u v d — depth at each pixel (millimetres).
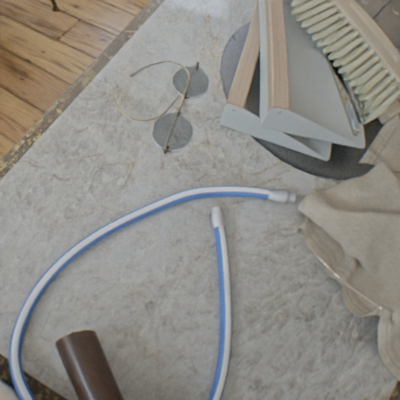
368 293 328
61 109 520
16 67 1618
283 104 418
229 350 308
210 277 371
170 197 423
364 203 389
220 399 270
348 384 262
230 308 337
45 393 296
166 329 337
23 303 358
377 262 342
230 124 485
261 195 418
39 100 1507
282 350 307
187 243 398
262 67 491
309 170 443
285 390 276
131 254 393
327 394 261
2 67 1619
